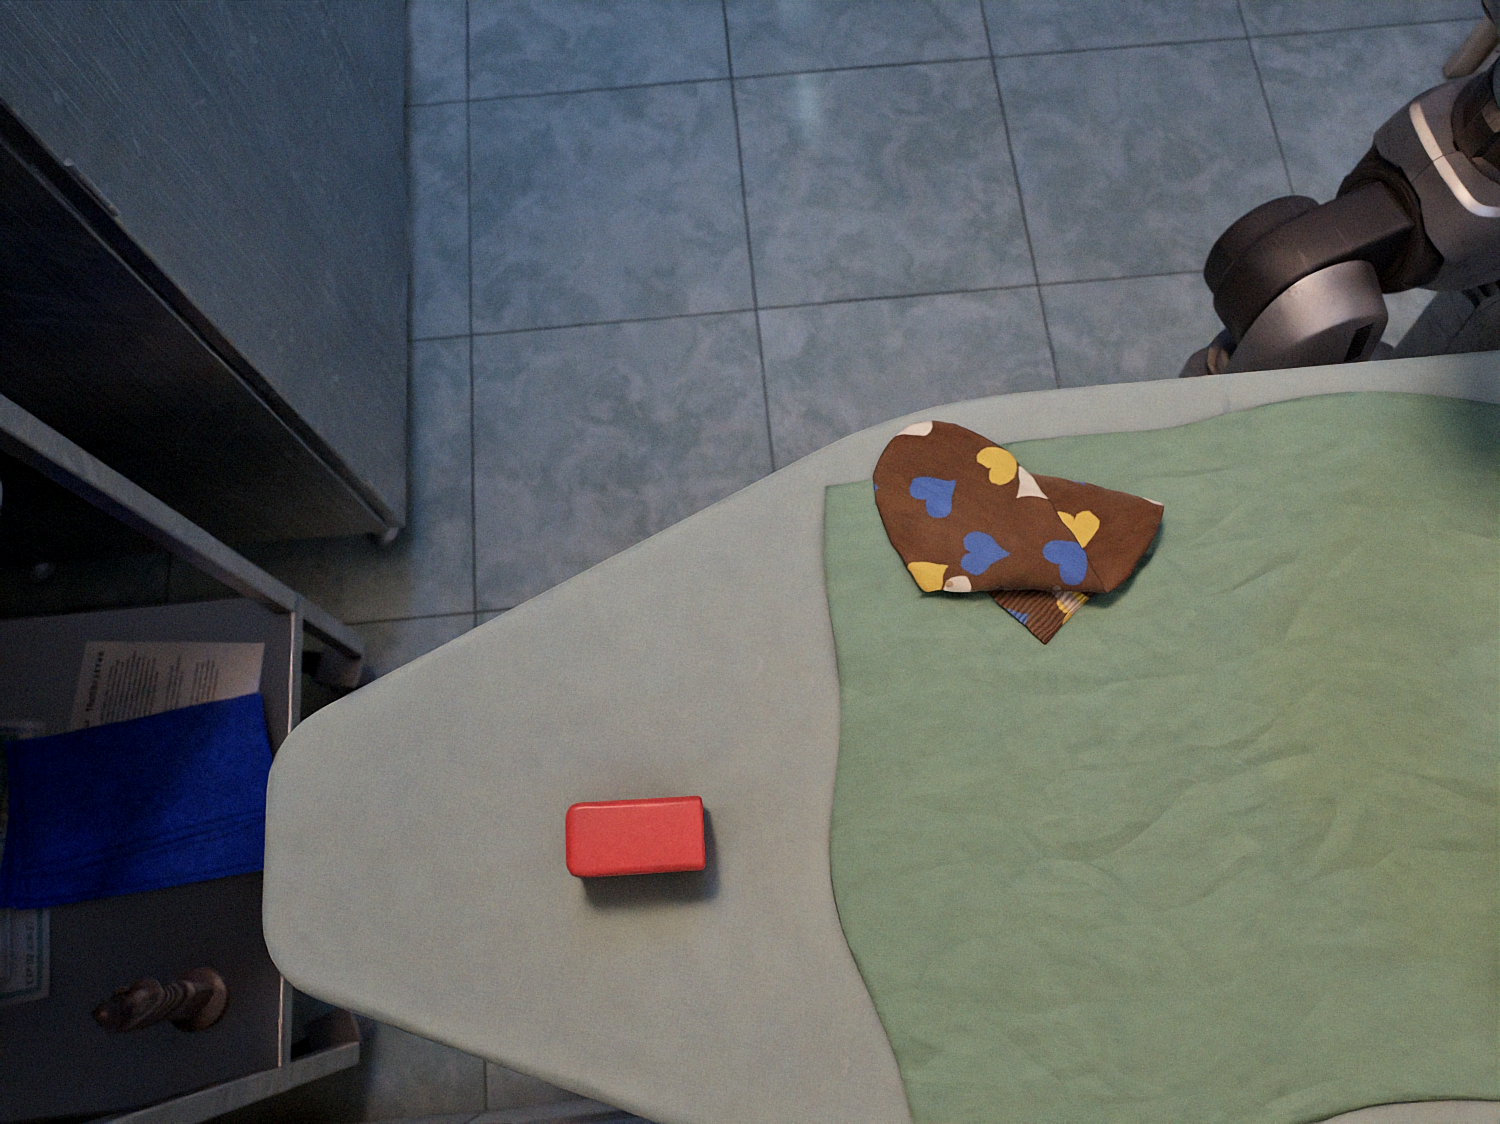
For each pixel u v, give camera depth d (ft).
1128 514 1.543
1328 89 5.276
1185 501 1.599
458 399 4.770
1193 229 5.034
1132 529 1.540
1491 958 1.407
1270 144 5.179
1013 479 1.574
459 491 4.639
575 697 1.514
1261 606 1.550
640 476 4.659
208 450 3.334
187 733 3.307
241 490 3.640
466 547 4.562
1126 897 1.428
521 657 1.531
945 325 4.880
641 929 1.421
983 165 5.141
